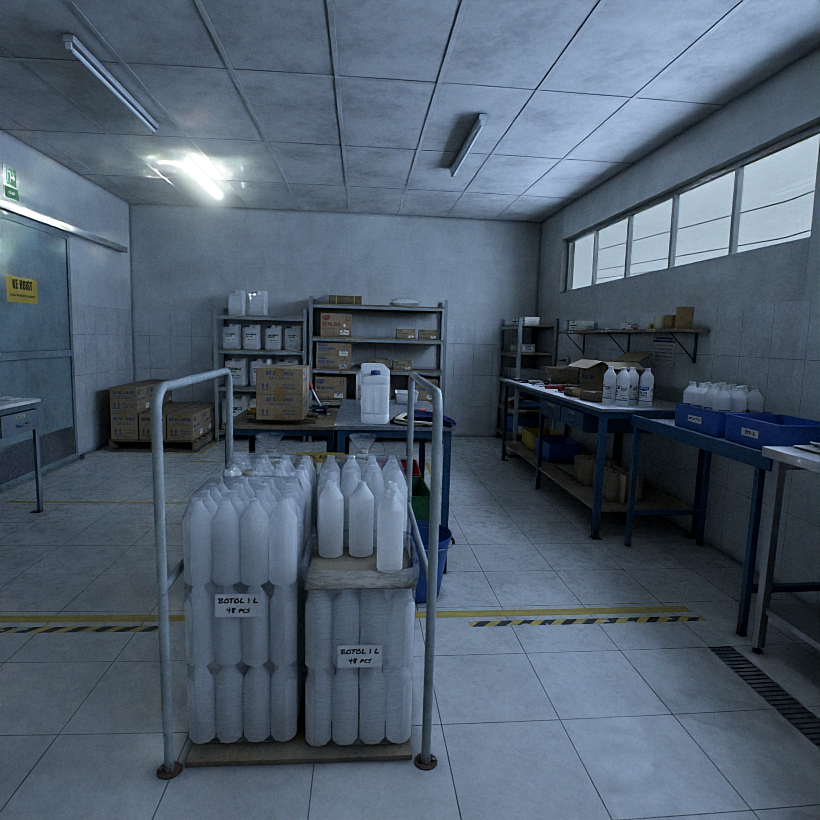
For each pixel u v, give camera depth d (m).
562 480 4.264
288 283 6.802
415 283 6.939
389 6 2.503
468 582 2.884
